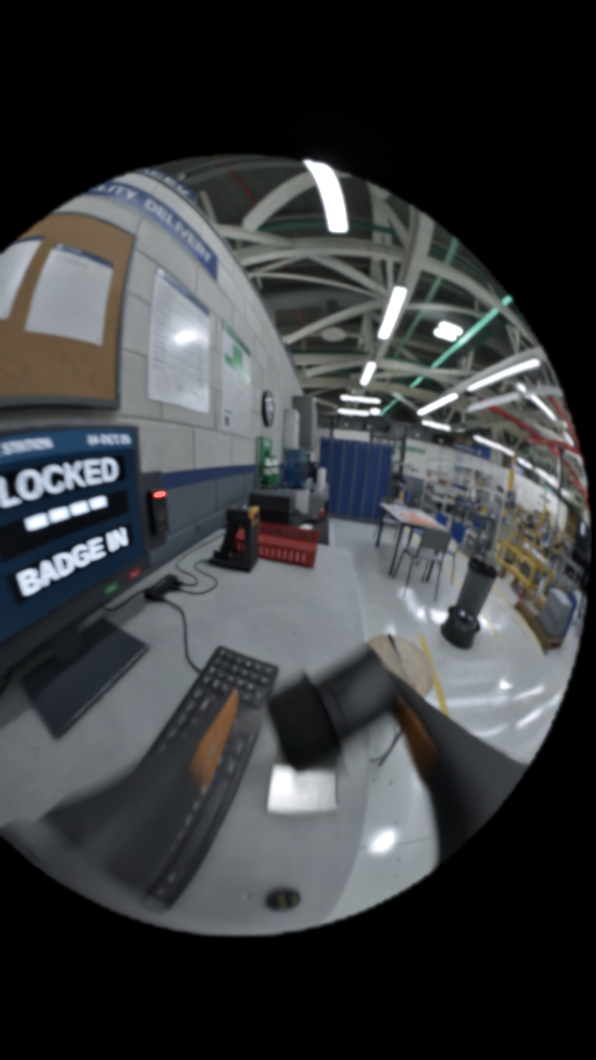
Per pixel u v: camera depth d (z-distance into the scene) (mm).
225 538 772
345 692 53
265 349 1518
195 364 768
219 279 736
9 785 87
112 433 345
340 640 445
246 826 151
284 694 65
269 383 1731
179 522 877
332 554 879
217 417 1020
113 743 233
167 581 638
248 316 1123
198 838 126
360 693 51
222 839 134
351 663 59
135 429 396
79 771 175
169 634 469
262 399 1585
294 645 442
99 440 323
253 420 1489
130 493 416
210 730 61
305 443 2868
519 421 2302
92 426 302
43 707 236
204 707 292
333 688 55
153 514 482
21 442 196
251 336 1223
